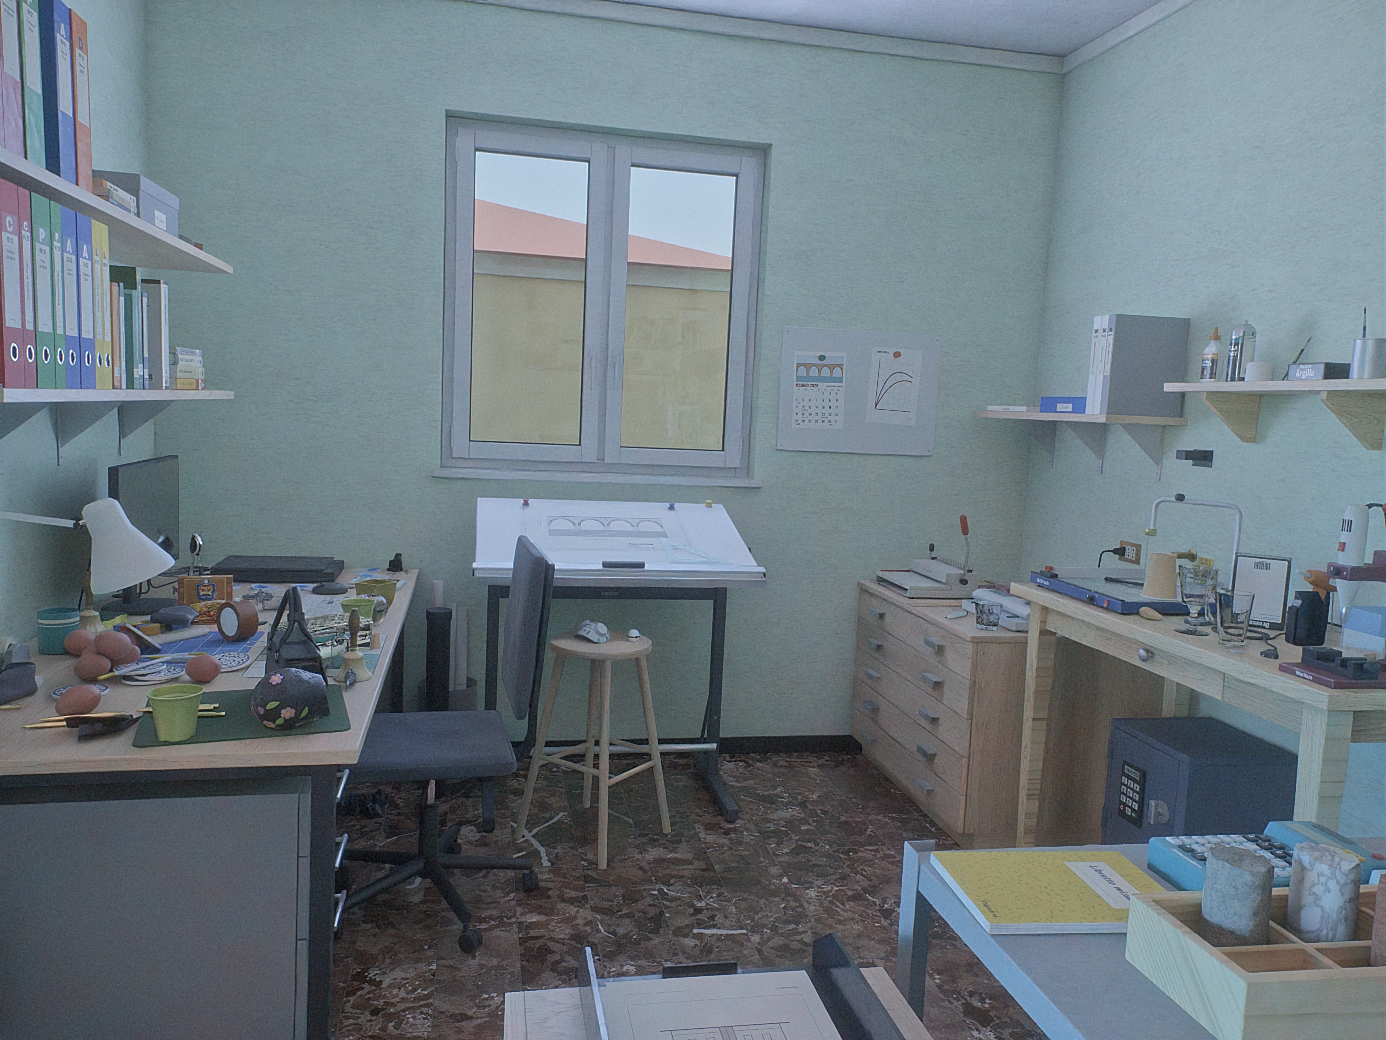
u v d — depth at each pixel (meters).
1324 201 2.863
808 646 4.210
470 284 3.846
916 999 1.162
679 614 4.084
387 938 2.674
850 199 4.022
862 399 4.117
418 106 3.670
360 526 3.800
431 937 2.687
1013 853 1.117
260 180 3.597
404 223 3.706
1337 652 2.148
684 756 4.133
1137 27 3.648
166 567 2.003
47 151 2.070
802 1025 1.002
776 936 2.771
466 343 3.868
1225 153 3.240
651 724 3.327
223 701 2.133
